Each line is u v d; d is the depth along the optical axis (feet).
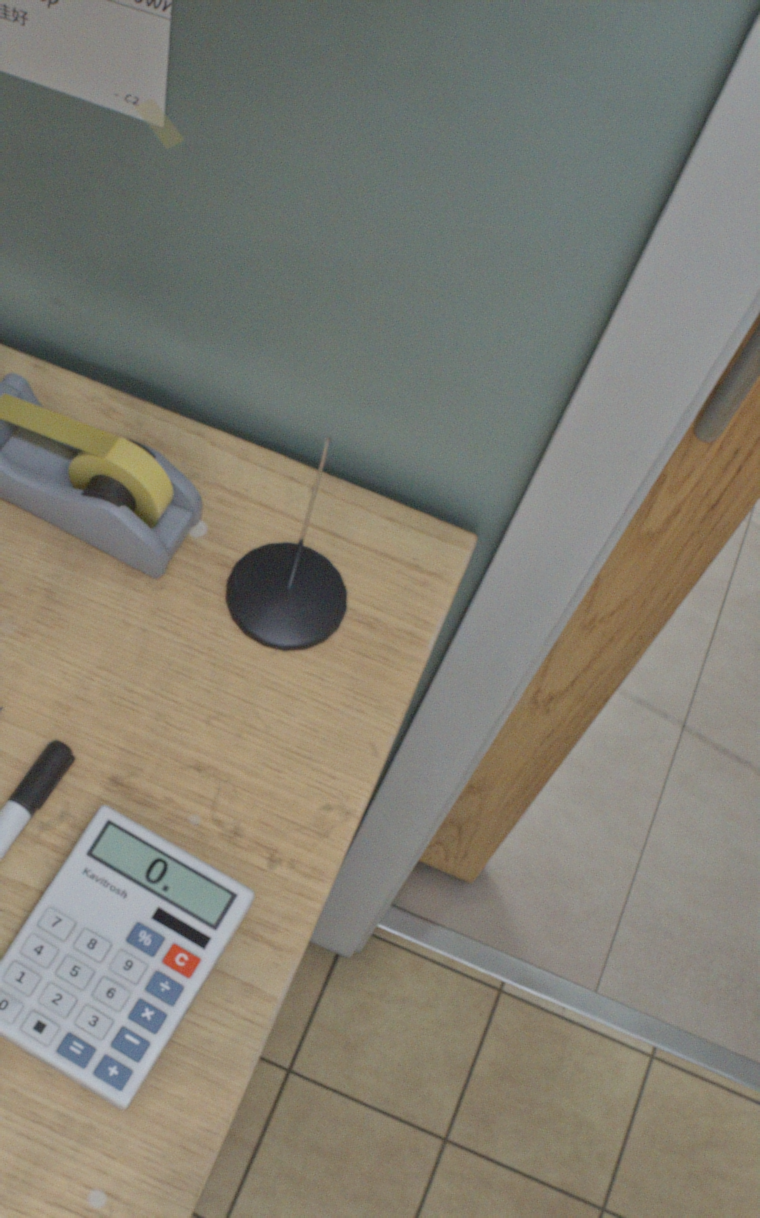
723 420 3.081
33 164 2.873
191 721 3.006
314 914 2.867
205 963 2.745
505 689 3.728
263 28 2.382
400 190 2.559
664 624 4.038
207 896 2.778
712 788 6.262
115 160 2.776
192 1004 2.784
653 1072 5.774
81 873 2.794
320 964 5.859
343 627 3.112
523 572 3.288
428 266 2.684
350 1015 5.787
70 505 3.046
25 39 2.600
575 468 2.927
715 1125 5.708
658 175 2.312
